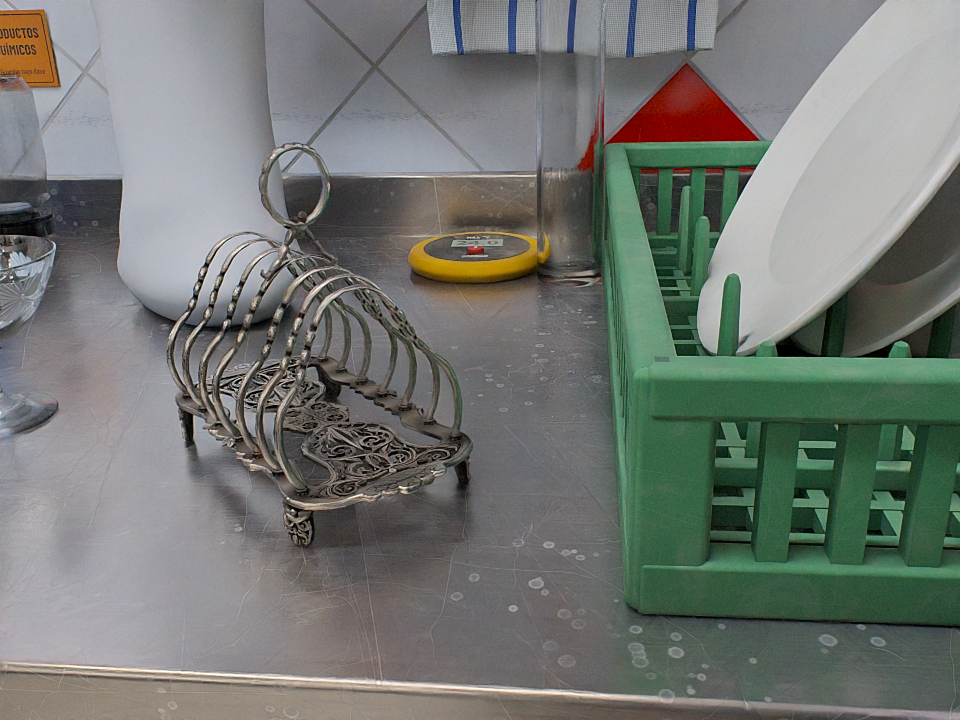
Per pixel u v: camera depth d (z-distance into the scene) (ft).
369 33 2.824
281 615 1.172
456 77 2.842
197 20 1.949
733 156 2.474
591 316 2.202
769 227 1.969
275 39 2.861
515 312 2.245
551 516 1.373
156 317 2.287
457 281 2.473
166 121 2.030
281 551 1.307
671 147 2.482
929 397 1.008
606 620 1.144
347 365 1.955
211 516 1.401
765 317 1.662
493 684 1.045
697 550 1.108
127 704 1.099
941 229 1.624
